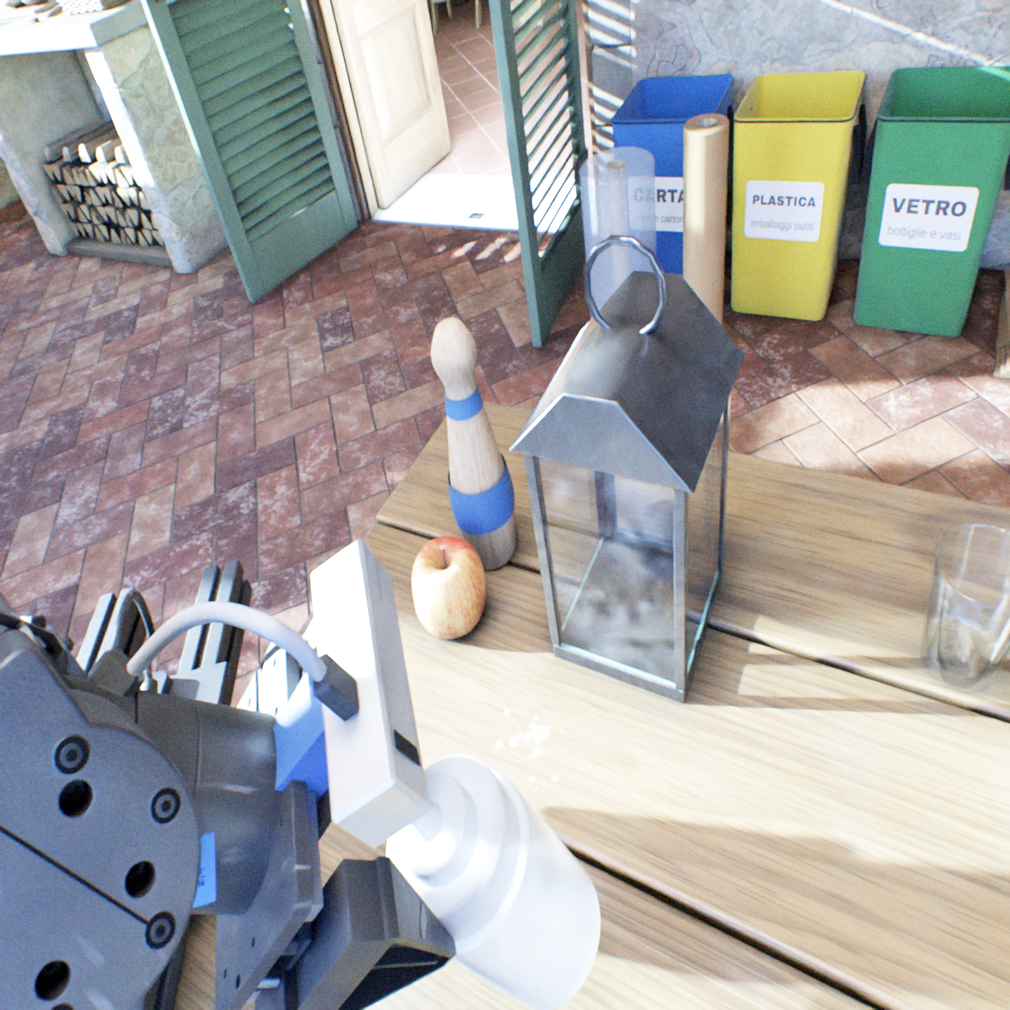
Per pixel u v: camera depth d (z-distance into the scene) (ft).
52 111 12.458
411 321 9.149
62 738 0.526
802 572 2.206
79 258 12.792
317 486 7.265
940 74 6.817
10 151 12.033
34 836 0.512
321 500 7.106
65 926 0.522
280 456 7.717
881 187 6.600
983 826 1.647
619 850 1.757
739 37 7.596
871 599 2.098
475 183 11.796
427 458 2.907
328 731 0.782
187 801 0.579
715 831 1.746
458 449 2.181
